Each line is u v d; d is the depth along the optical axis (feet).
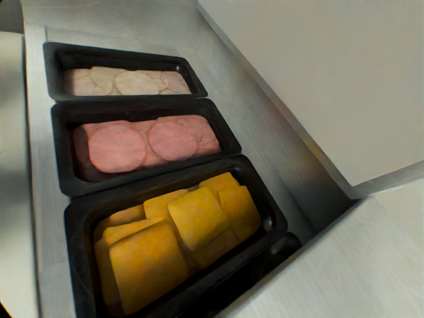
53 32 1.230
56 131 0.854
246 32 1.111
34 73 0.992
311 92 0.856
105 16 1.343
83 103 0.999
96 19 1.333
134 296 0.711
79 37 1.308
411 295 0.625
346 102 0.729
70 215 0.695
